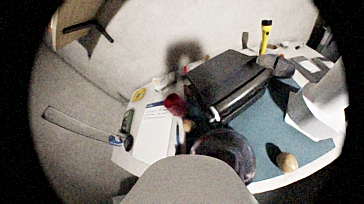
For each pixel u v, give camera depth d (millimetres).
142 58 443
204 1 206
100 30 221
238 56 185
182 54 444
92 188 258
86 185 230
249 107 210
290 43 233
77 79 388
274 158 114
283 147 113
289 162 71
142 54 420
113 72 495
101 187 330
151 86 552
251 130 177
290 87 163
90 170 326
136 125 393
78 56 288
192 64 427
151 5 208
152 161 239
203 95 180
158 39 357
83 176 249
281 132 132
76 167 233
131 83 620
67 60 262
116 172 539
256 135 164
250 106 210
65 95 283
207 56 375
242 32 304
